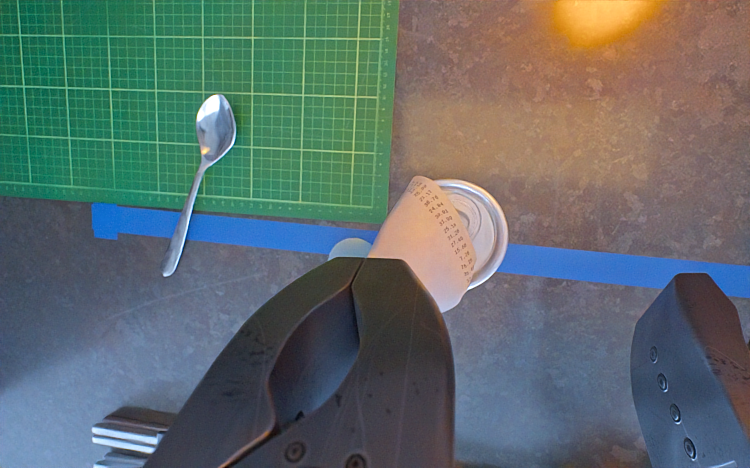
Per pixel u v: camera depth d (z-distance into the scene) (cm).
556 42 31.4
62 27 36.9
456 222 18.7
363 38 33.2
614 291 33.4
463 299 35.3
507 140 33.0
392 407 8.2
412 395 8.4
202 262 38.5
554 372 35.0
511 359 35.4
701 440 16.2
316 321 11.6
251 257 37.7
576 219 33.0
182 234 37.5
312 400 12.1
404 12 32.8
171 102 36.4
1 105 39.0
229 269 38.2
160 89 36.4
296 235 36.8
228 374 9.3
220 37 34.9
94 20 36.4
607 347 34.1
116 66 36.7
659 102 31.0
